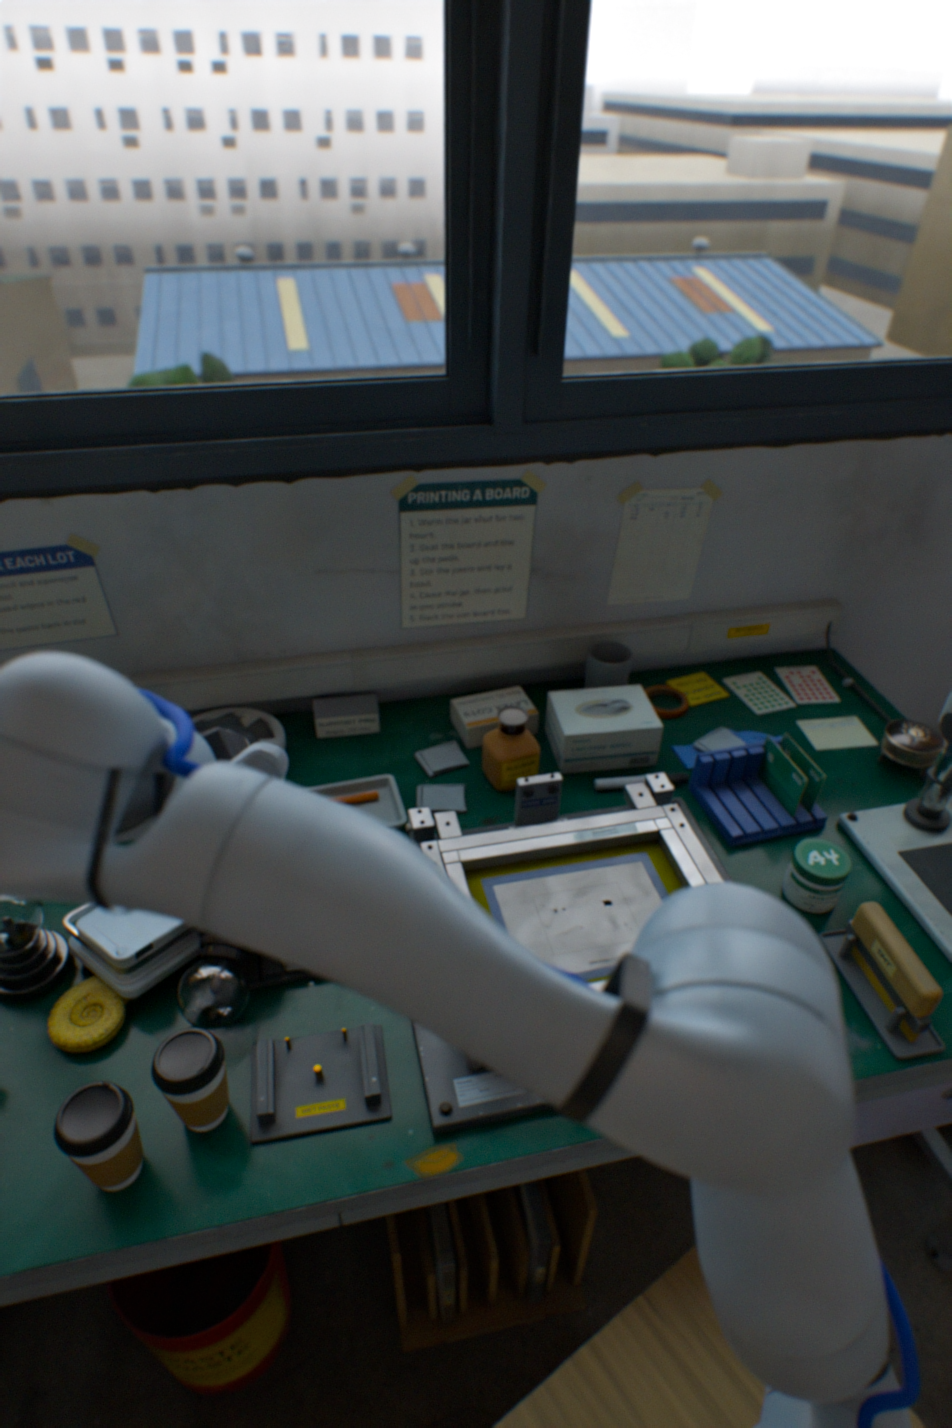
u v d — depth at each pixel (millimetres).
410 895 330
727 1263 428
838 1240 412
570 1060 318
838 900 1094
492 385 1179
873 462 1368
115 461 1102
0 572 1151
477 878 1037
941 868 1118
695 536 1374
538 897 1015
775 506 1376
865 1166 1580
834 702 1438
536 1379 1313
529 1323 1371
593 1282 1419
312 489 1183
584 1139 843
